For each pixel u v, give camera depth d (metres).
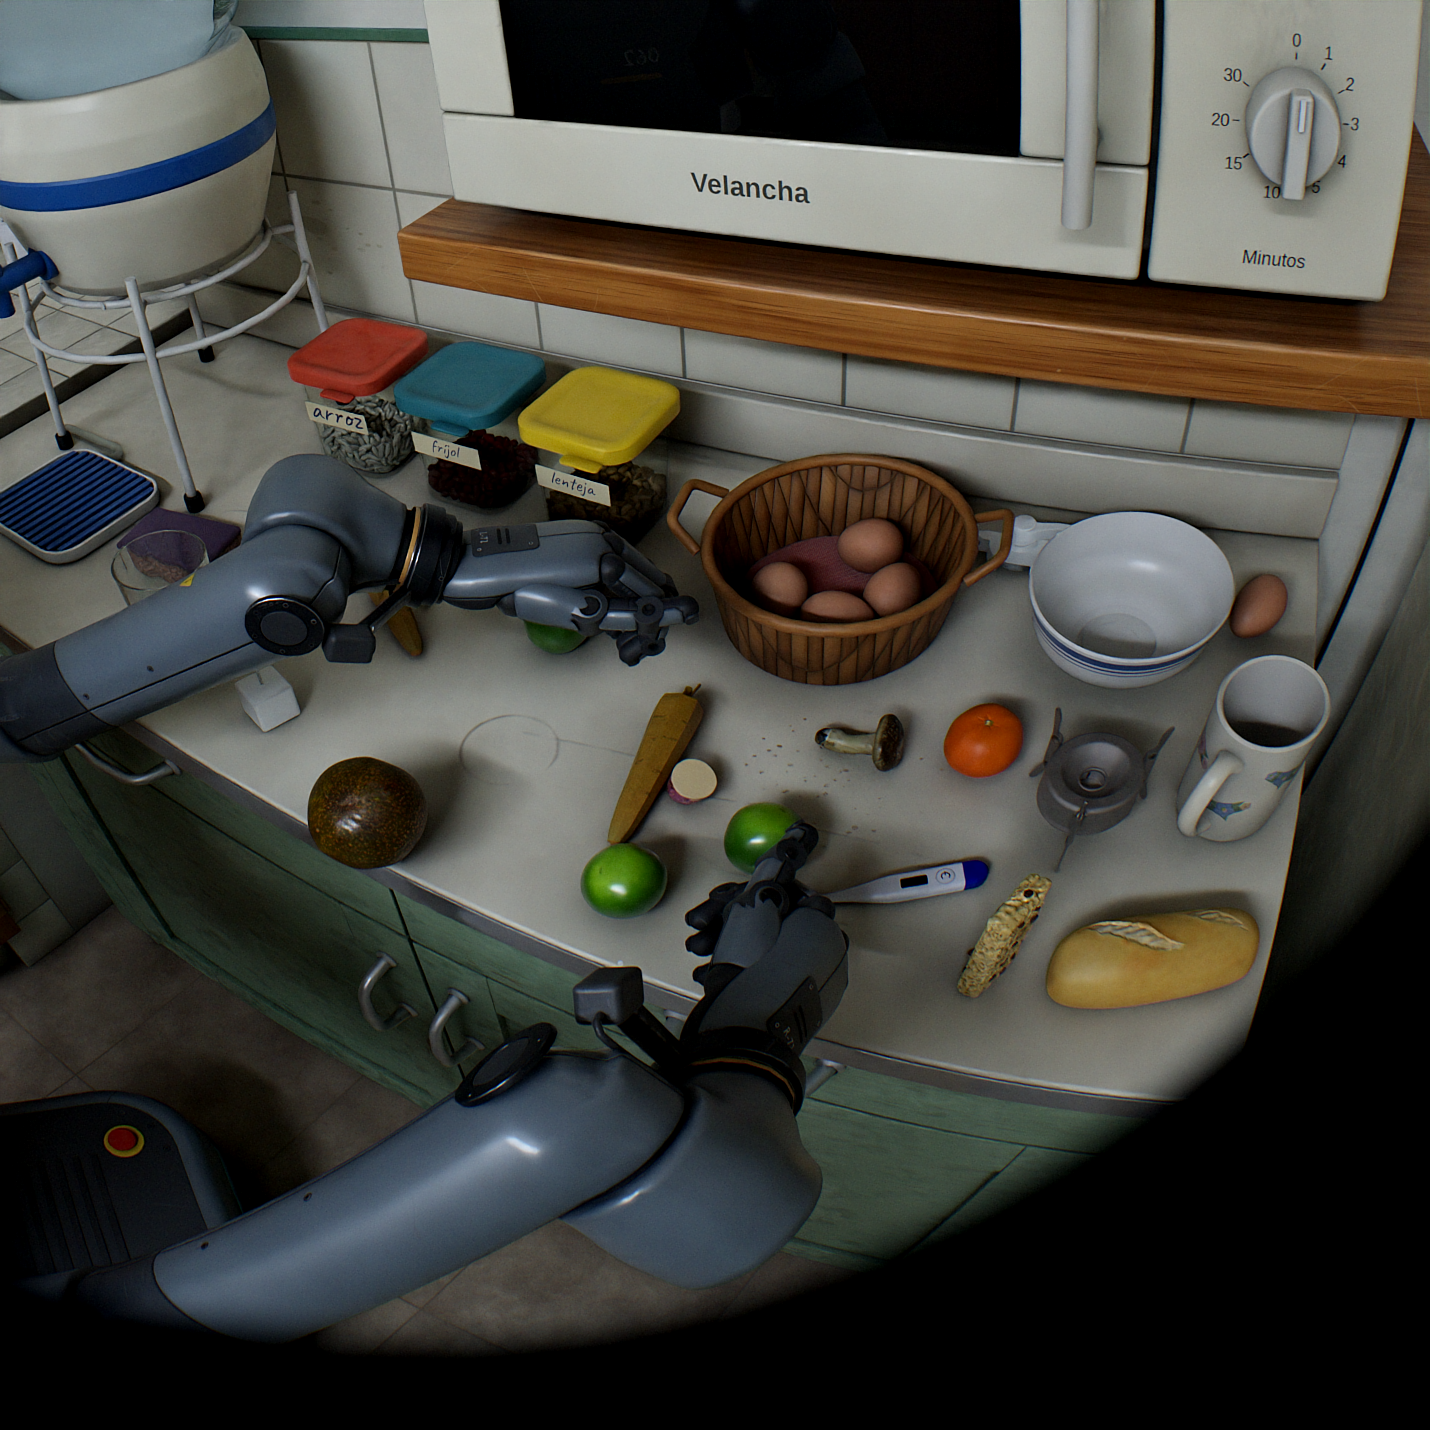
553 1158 0.222
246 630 0.559
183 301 1.392
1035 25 0.369
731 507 0.775
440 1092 0.853
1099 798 0.449
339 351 1.018
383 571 0.621
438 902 0.558
